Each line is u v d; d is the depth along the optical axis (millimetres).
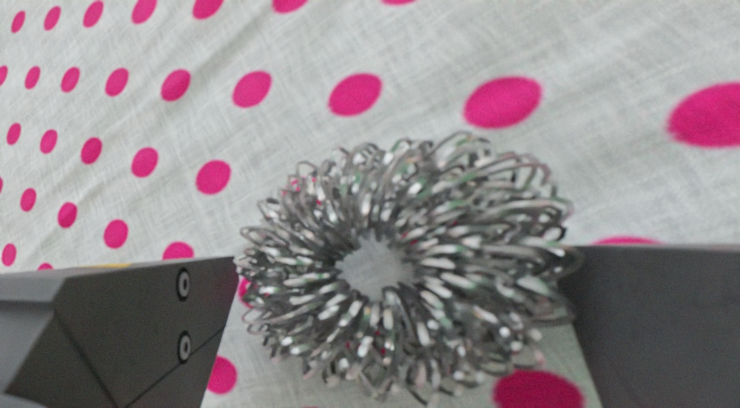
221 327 116
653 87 86
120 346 68
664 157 84
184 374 93
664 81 85
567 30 95
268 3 143
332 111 126
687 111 83
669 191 83
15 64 243
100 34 197
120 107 184
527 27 99
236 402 136
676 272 54
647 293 60
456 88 107
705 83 82
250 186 141
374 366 112
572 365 89
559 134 94
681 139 83
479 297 100
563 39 95
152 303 78
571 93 93
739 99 79
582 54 93
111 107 188
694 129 82
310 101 131
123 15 189
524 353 94
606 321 70
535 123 97
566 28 95
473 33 106
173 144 163
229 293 122
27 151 226
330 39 129
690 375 52
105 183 185
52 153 212
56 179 208
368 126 119
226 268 118
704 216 80
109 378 66
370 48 121
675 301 54
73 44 210
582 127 92
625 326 65
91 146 194
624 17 89
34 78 229
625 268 65
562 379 90
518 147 98
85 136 197
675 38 85
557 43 96
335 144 125
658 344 57
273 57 140
